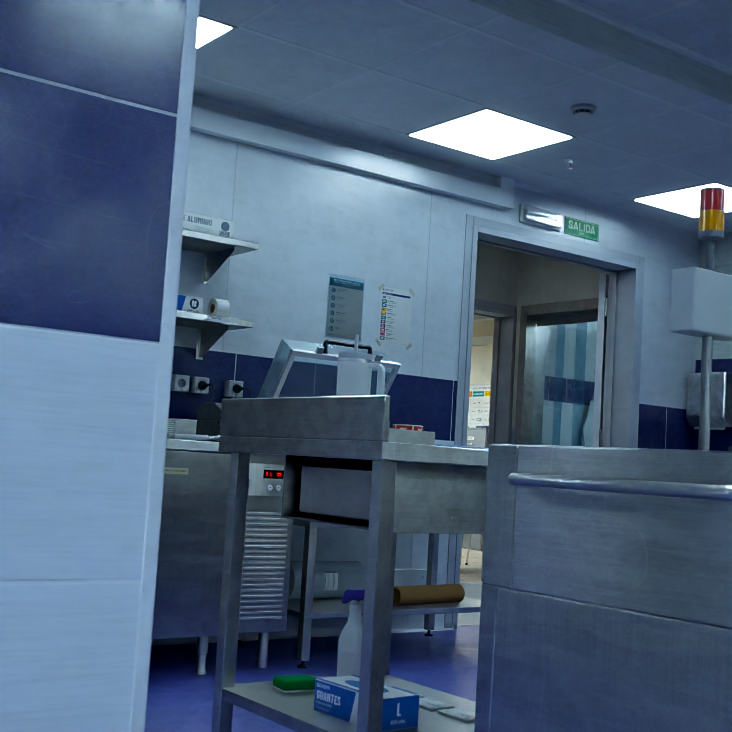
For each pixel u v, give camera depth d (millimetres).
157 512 1541
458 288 6017
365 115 5253
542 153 5697
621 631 1702
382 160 5672
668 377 7050
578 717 1754
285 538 4518
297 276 5397
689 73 4627
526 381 8479
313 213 5466
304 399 2632
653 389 6958
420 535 5799
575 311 8151
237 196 5212
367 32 4241
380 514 2393
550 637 1819
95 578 1486
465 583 8317
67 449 1469
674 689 1614
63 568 1460
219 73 4798
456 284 6009
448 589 5151
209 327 4983
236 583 2893
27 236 1447
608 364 6986
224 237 4820
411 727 2547
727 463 1580
